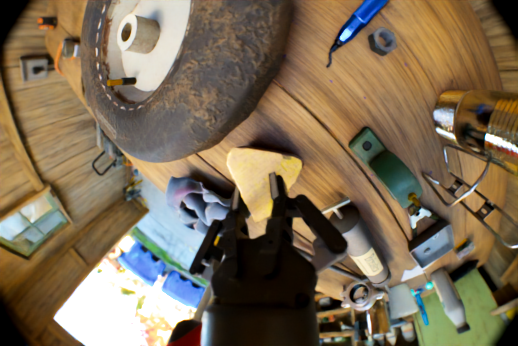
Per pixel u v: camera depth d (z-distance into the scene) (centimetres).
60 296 53.2
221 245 14.3
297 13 11.1
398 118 13.9
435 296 34.1
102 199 140.5
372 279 23.0
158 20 9.4
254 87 10.7
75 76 20.2
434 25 6.1
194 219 29.2
